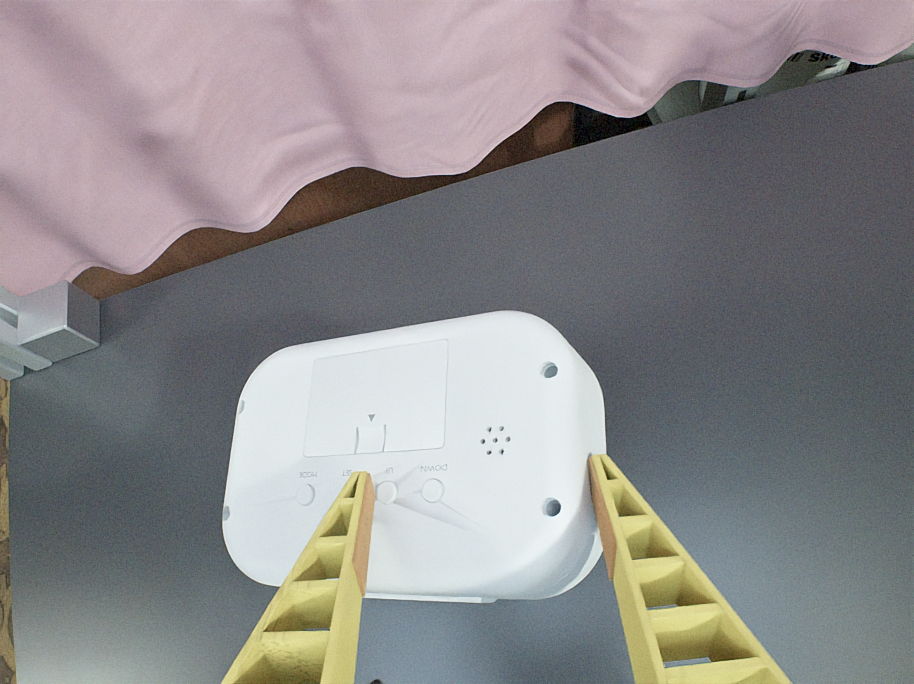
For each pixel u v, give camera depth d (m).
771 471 0.315
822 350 0.332
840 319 0.337
